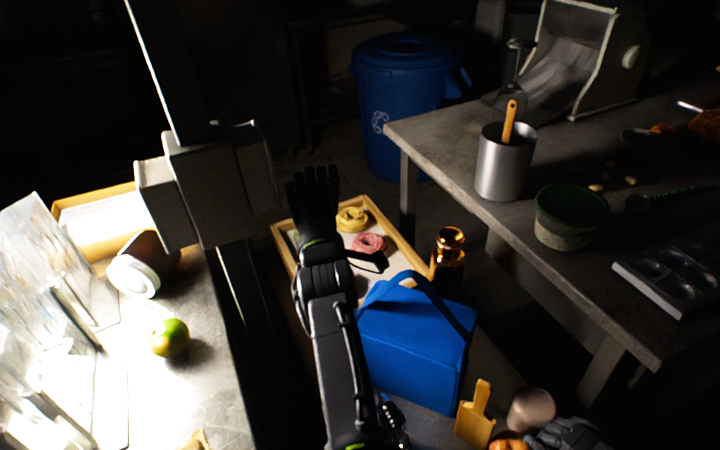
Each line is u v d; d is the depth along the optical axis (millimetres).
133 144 2492
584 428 553
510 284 1588
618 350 677
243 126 594
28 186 2276
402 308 829
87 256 837
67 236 768
